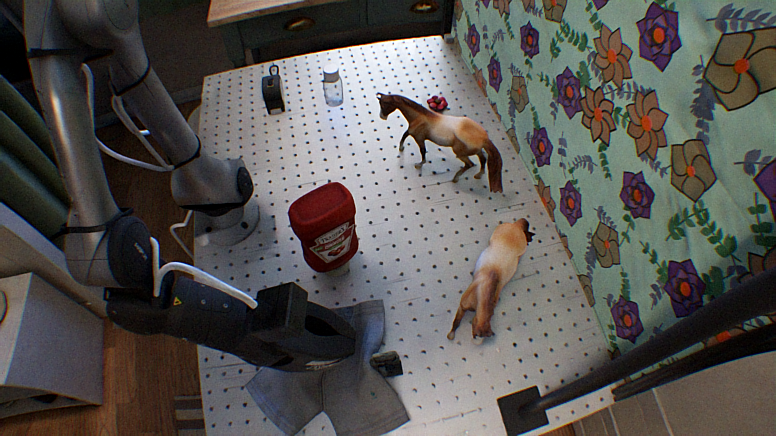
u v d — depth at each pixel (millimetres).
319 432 509
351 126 801
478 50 819
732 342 298
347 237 564
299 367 462
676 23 314
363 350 539
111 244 304
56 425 1142
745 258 292
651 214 424
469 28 833
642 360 241
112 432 1144
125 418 1176
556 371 544
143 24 1584
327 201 508
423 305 606
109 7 265
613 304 530
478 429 507
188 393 1244
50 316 1045
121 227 313
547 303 601
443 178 730
